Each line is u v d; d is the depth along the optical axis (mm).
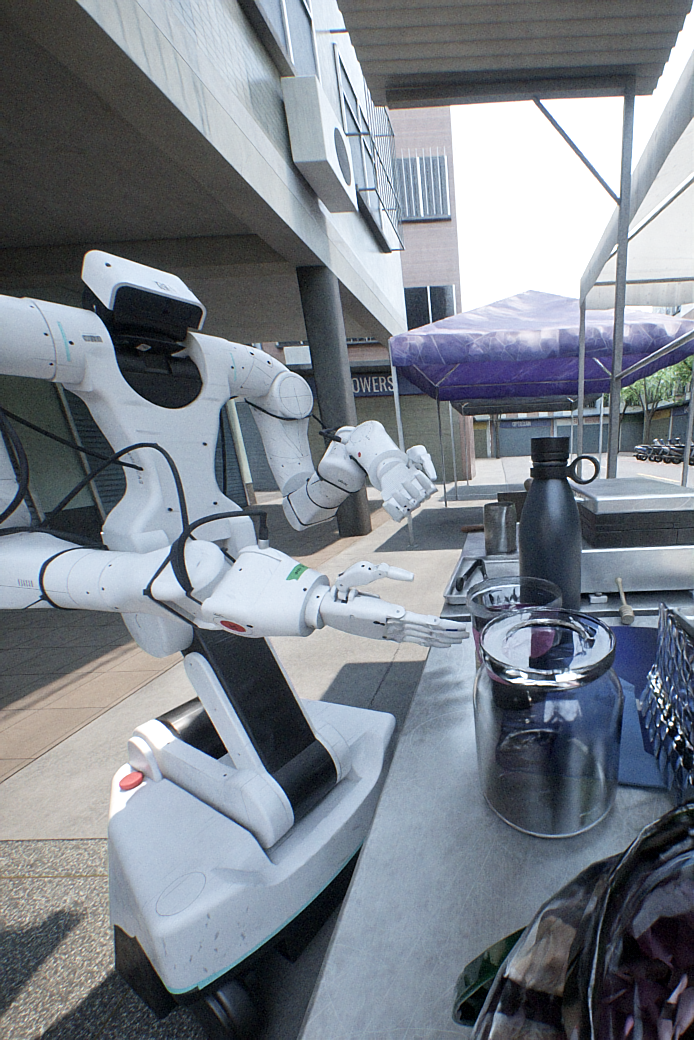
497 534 1025
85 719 1665
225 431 8094
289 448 871
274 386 784
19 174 3149
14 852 1103
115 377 571
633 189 1885
